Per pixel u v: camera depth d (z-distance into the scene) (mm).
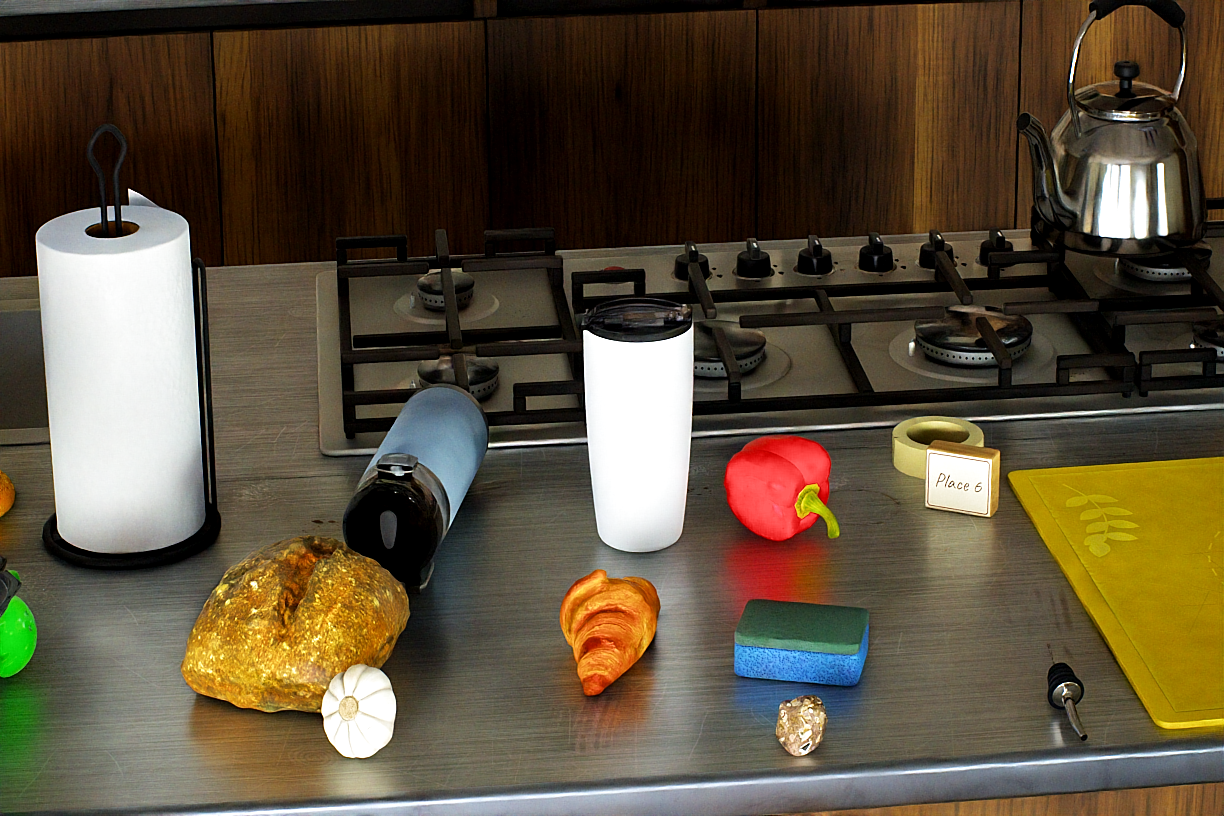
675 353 2346
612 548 2413
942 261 2901
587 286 2981
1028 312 2785
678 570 2373
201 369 2455
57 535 2451
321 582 2157
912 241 3116
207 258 4446
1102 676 2188
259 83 4369
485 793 2044
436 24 4368
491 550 2413
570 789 2048
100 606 2325
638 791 2052
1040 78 4487
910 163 4510
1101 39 4476
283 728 2133
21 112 4346
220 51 4348
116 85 4348
